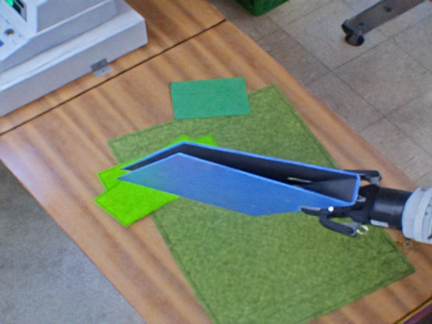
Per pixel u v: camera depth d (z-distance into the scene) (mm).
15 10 1235
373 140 2387
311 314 1232
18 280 2146
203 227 1294
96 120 1388
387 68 2512
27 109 1394
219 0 2620
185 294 1244
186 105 1402
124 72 1447
